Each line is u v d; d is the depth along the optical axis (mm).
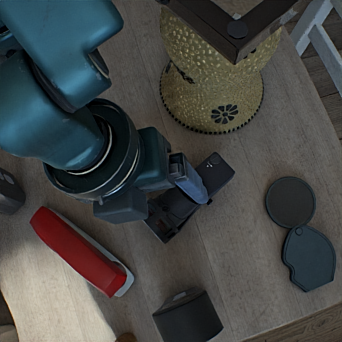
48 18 150
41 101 162
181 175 290
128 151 228
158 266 429
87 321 414
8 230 442
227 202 446
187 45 314
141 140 259
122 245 436
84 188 234
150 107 479
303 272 413
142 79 489
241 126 464
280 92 481
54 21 151
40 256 433
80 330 411
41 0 145
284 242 430
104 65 177
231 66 320
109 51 501
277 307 414
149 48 501
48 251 435
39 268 430
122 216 270
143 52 500
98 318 414
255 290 419
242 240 434
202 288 422
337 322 1095
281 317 411
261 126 469
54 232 397
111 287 374
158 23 512
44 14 149
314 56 1335
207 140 466
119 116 243
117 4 523
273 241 433
